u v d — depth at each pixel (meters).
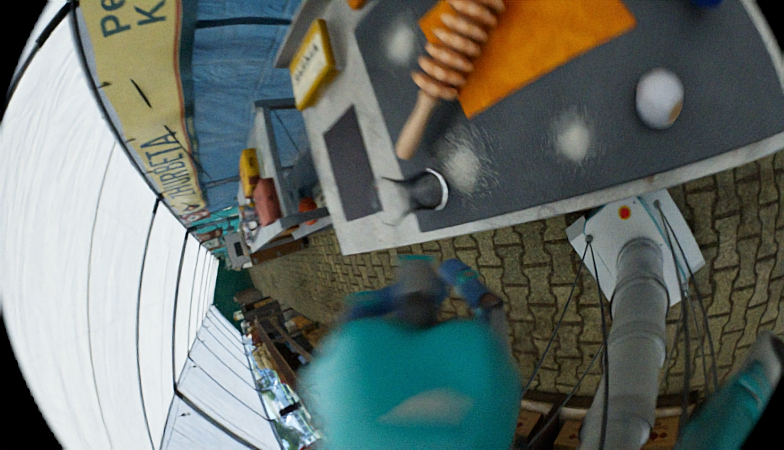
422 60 0.266
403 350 0.069
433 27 0.300
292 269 4.557
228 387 4.385
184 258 3.243
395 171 0.471
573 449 0.740
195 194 1.815
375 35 0.387
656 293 0.362
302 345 5.421
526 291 1.222
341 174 0.615
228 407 3.363
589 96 0.194
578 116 0.209
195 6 0.396
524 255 1.197
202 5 0.478
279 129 1.663
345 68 0.511
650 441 0.425
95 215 0.579
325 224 1.565
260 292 10.681
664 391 0.596
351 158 0.567
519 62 0.236
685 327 0.150
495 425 0.053
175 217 2.190
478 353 0.067
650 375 0.206
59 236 0.302
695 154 0.122
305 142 2.090
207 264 6.907
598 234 0.707
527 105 0.248
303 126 1.778
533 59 0.223
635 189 0.197
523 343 1.284
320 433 0.056
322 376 0.070
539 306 1.178
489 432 0.050
